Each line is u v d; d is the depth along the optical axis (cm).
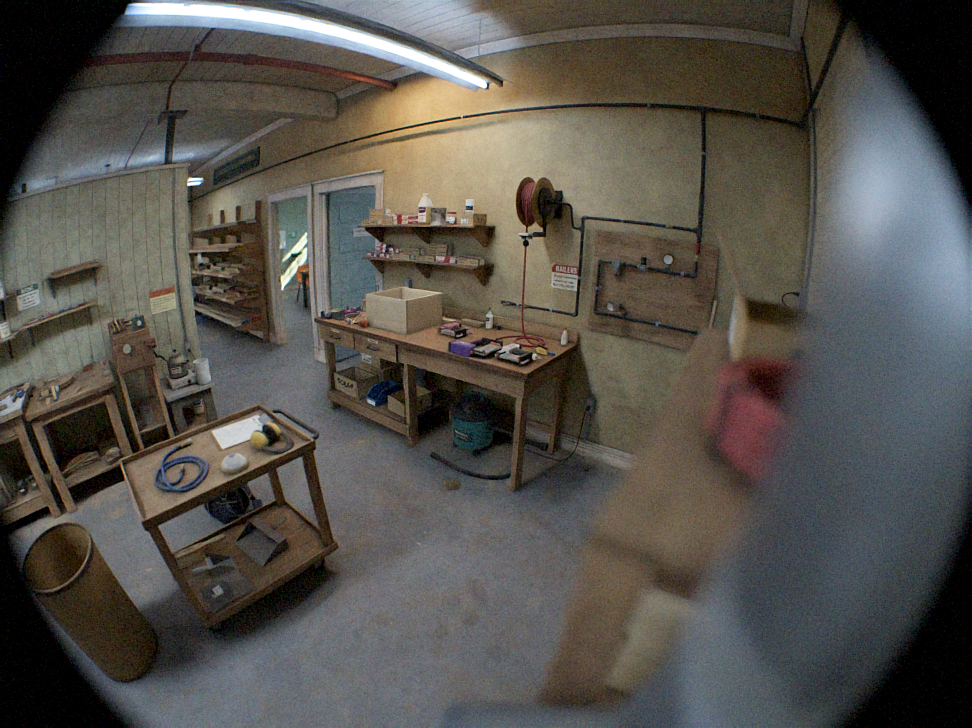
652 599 62.4
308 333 601.4
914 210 5.2
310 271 449.4
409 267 358.9
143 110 191.3
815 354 10.6
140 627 103.7
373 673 133.8
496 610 173.2
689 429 46.8
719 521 30.5
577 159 247.2
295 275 979.7
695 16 152.5
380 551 206.6
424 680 133.6
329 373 353.2
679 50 180.9
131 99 176.2
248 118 380.2
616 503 33.9
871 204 7.0
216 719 89.2
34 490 143.3
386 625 160.0
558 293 285.4
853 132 7.7
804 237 179.0
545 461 300.9
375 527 224.9
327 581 180.8
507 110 255.1
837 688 6.3
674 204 221.4
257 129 442.1
